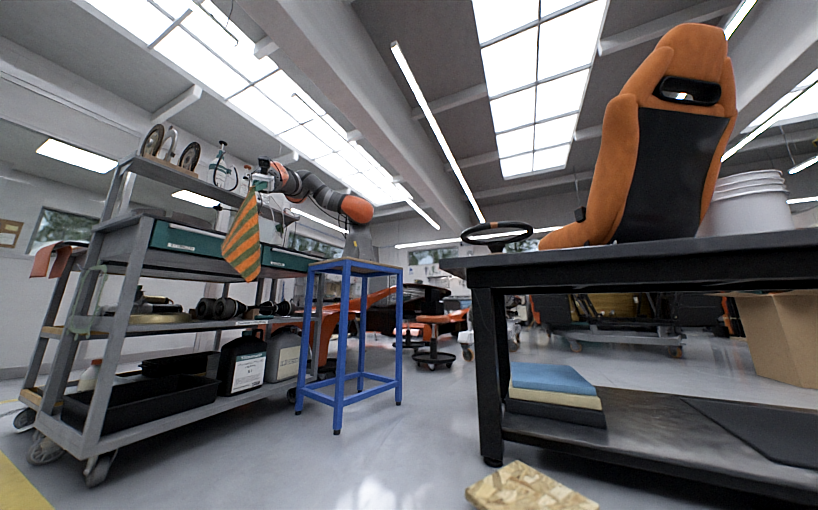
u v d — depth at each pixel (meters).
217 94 4.633
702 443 0.783
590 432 0.852
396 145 3.823
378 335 5.094
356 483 0.803
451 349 3.391
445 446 1.018
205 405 1.058
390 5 3.189
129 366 2.394
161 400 0.930
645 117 0.977
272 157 6.420
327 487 0.785
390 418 1.275
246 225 0.866
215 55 3.904
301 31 2.219
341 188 8.085
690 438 0.813
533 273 0.966
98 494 0.755
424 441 1.056
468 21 3.366
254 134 5.568
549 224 8.408
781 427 0.881
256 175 1.022
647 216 1.056
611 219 1.058
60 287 1.299
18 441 1.053
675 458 0.705
